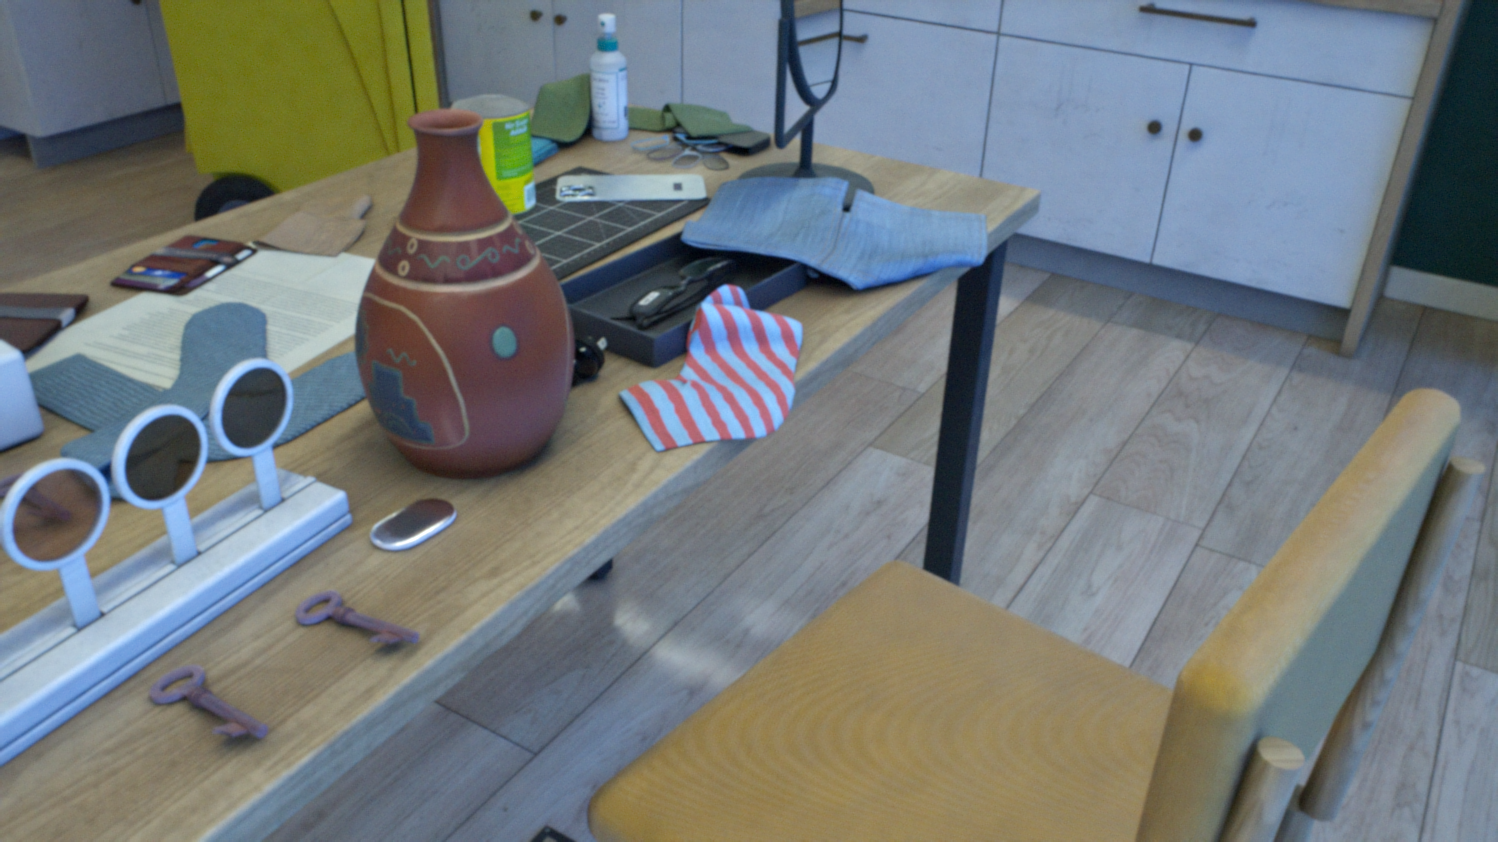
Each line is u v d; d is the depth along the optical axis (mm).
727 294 1022
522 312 785
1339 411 2519
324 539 768
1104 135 2832
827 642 1131
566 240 1199
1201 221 2797
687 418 903
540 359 798
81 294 1049
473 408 786
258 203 1270
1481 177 2820
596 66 1438
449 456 812
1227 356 2720
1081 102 2828
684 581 1974
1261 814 601
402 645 689
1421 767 1668
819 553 2049
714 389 937
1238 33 2594
